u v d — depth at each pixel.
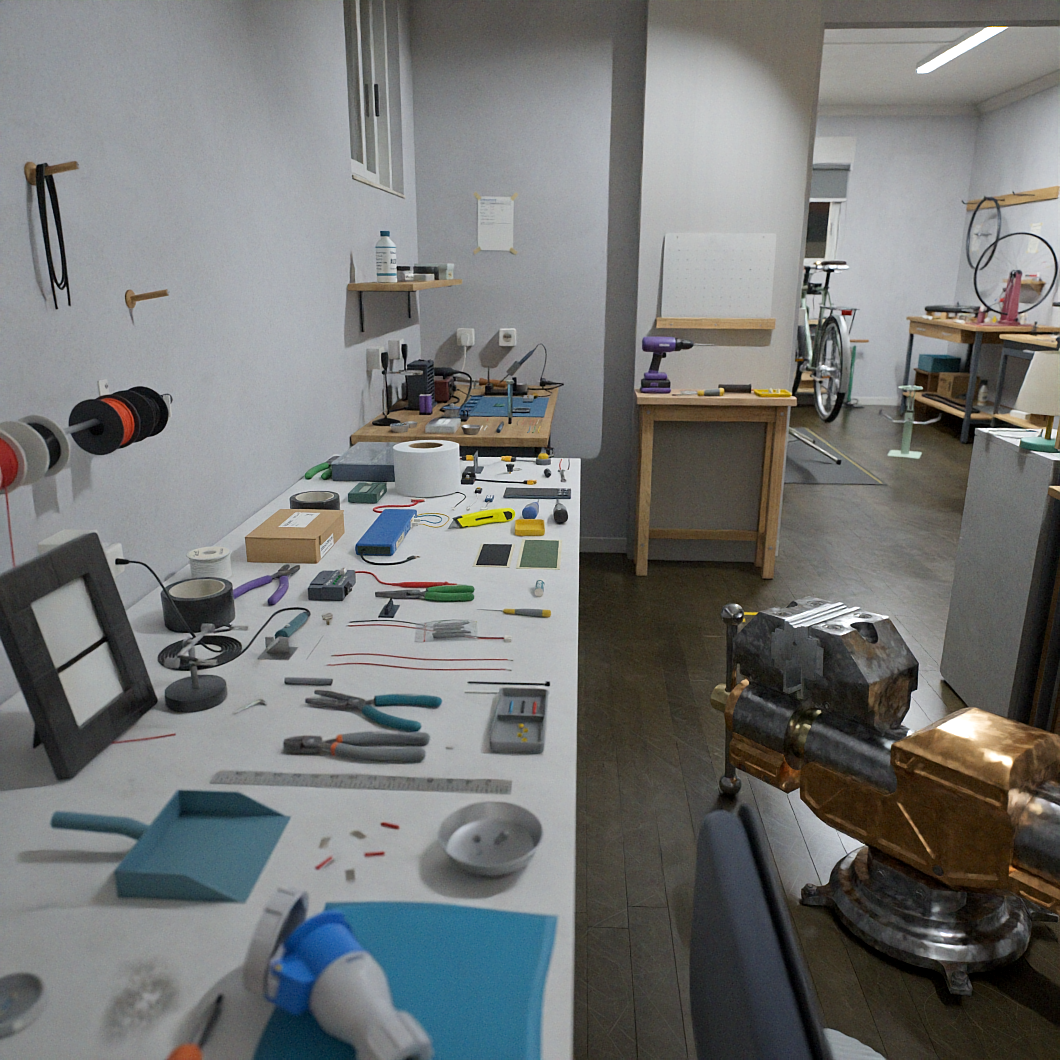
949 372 7.776
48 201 1.142
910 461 5.907
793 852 1.953
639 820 2.064
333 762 0.939
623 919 1.751
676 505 3.825
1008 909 1.674
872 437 6.738
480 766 0.932
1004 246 7.104
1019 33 5.253
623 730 2.465
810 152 3.487
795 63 3.312
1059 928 1.731
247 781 0.902
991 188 7.352
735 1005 0.582
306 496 1.850
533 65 3.458
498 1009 0.625
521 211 3.615
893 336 8.172
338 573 1.444
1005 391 7.038
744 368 3.642
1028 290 6.708
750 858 0.686
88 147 1.231
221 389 1.704
